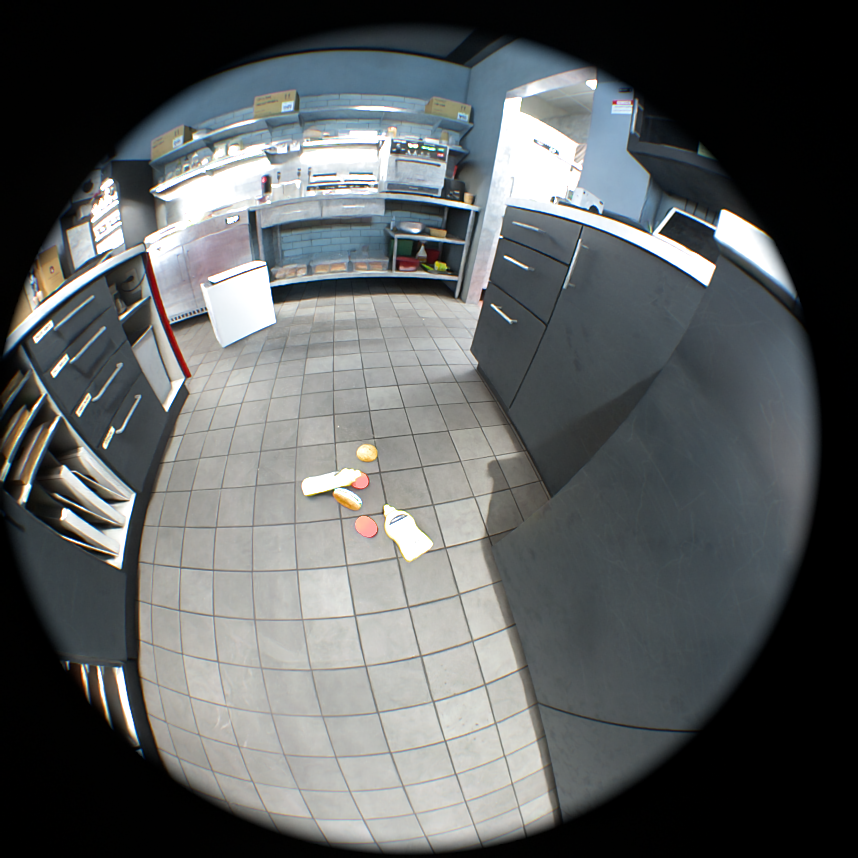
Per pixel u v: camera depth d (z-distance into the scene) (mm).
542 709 330
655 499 208
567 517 375
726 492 108
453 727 379
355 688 451
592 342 548
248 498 774
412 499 856
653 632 160
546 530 431
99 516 356
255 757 204
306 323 1591
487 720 389
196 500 724
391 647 545
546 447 809
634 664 166
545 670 369
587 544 324
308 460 906
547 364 749
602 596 274
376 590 651
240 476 822
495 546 635
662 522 193
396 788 211
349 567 686
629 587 227
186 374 984
